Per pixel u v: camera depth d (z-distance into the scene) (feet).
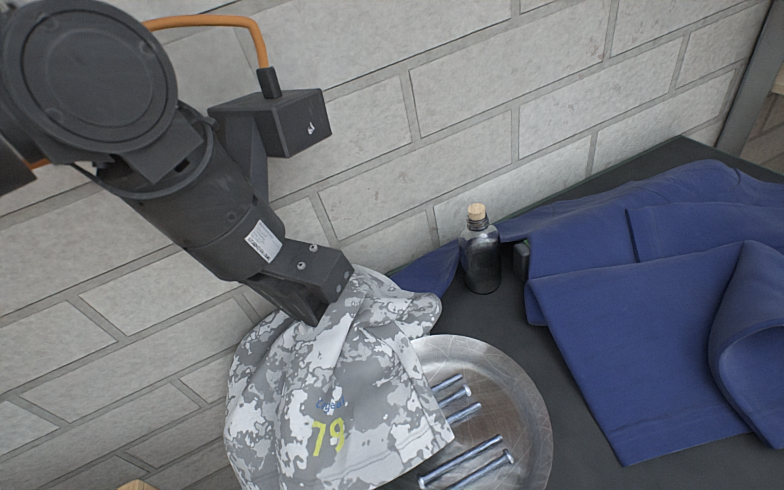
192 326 1.317
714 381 0.950
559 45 1.233
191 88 0.915
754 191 1.307
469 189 1.442
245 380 1.253
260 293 1.023
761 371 0.926
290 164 1.118
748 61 1.632
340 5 0.934
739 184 1.295
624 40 1.320
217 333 1.377
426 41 1.064
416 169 1.298
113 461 1.552
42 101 0.469
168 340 1.312
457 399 1.044
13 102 0.475
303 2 0.902
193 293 1.243
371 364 1.069
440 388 1.055
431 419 0.954
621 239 1.229
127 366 1.309
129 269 1.114
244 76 0.943
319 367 0.991
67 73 0.476
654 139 1.692
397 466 0.898
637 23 1.300
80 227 0.998
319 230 1.290
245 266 0.786
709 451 0.867
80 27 0.474
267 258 0.806
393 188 1.307
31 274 1.019
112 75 0.509
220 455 1.807
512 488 0.869
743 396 0.885
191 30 0.852
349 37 0.983
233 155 0.822
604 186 1.557
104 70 0.502
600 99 1.434
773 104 1.889
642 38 1.345
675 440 0.882
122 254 1.081
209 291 1.262
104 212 1.000
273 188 1.140
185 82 0.904
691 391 0.945
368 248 1.419
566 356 1.048
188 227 0.684
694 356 0.991
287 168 1.121
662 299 1.072
